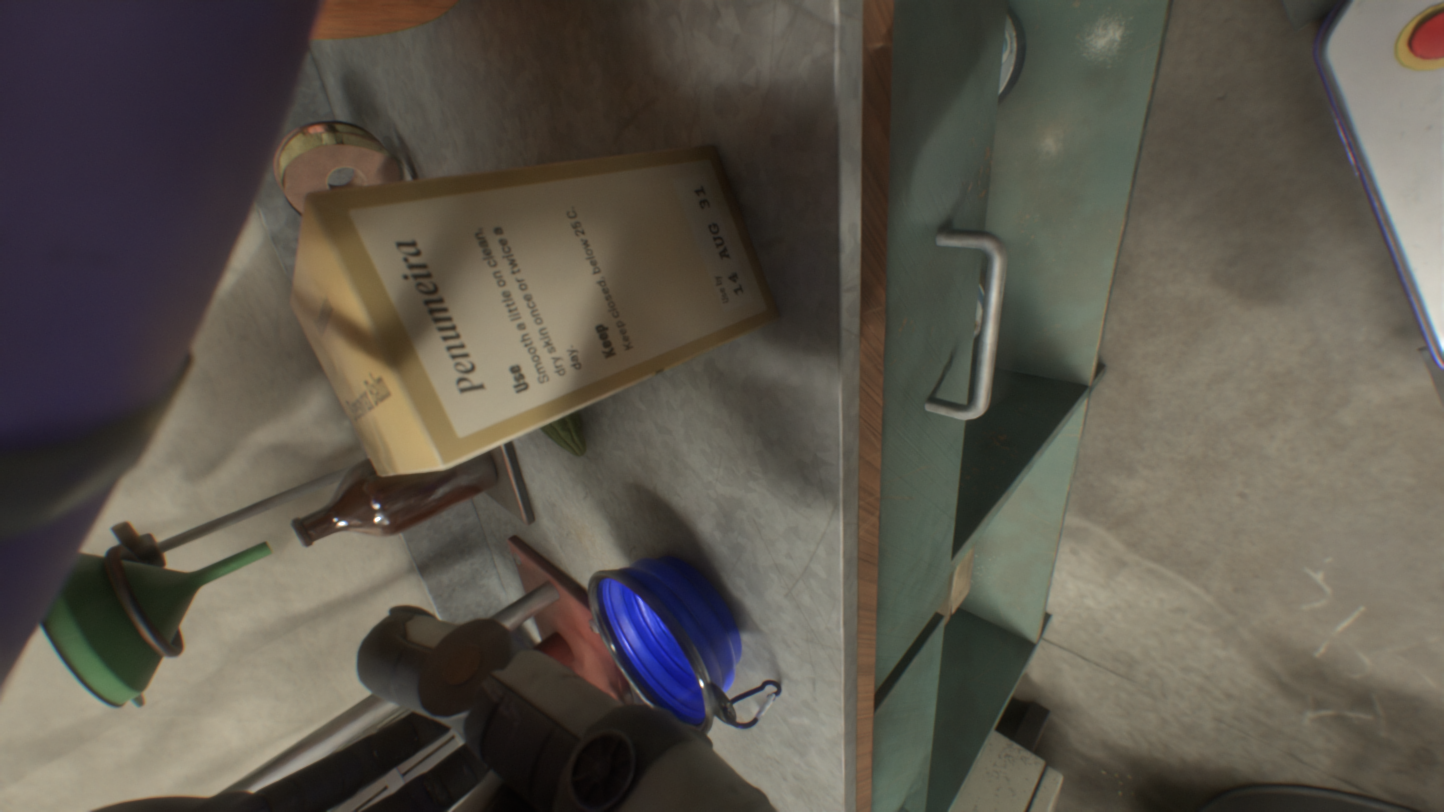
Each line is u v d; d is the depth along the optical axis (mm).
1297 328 762
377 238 152
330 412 625
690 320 216
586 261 191
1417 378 704
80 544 62
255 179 59
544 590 597
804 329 244
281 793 282
